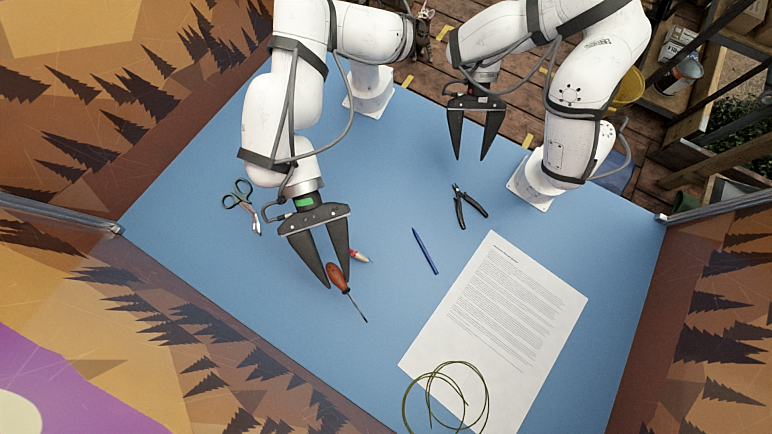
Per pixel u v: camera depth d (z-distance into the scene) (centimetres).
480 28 48.5
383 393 64.0
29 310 33.9
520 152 83.4
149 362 38.1
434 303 70.1
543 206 77.7
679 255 68.4
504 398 63.9
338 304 69.8
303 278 71.6
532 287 71.5
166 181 79.4
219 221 76.0
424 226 76.1
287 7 37.1
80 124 58.3
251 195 78.4
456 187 78.8
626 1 36.5
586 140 43.1
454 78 181.5
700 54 174.9
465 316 69.2
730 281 54.5
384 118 86.5
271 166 39.9
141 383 34.0
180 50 68.3
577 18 39.8
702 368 51.1
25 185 55.2
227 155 82.1
